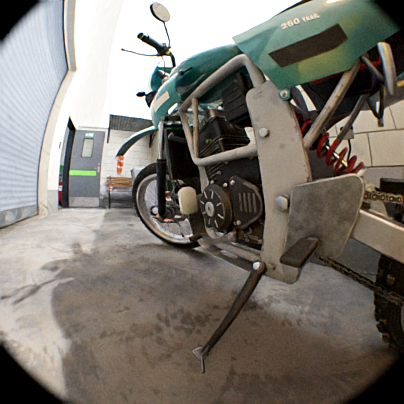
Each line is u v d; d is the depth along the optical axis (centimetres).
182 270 80.6
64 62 130.8
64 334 18.7
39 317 18.2
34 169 144.5
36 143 138.2
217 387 15.1
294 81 18.0
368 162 53.0
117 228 162.3
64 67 140.3
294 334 29.7
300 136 21.1
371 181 52.1
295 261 15.4
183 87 49.5
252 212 34.7
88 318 30.6
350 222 15.4
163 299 52.5
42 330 14.3
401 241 8.7
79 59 155.4
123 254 93.3
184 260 94.8
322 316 33.6
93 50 198.1
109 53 354.2
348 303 34.3
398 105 28.7
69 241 94.7
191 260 95.3
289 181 24.1
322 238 19.4
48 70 96.8
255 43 18.2
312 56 13.5
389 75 5.6
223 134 46.0
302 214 22.1
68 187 294.8
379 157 46.8
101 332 26.9
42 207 162.9
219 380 17.4
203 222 69.8
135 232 153.9
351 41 7.7
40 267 45.7
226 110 38.2
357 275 16.7
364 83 15.5
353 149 60.2
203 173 67.3
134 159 407.7
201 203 48.9
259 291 58.8
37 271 41.2
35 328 12.9
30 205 134.2
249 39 18.7
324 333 25.4
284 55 16.2
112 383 10.7
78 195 308.1
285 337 29.5
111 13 148.6
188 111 74.6
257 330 35.2
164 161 79.6
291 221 24.0
